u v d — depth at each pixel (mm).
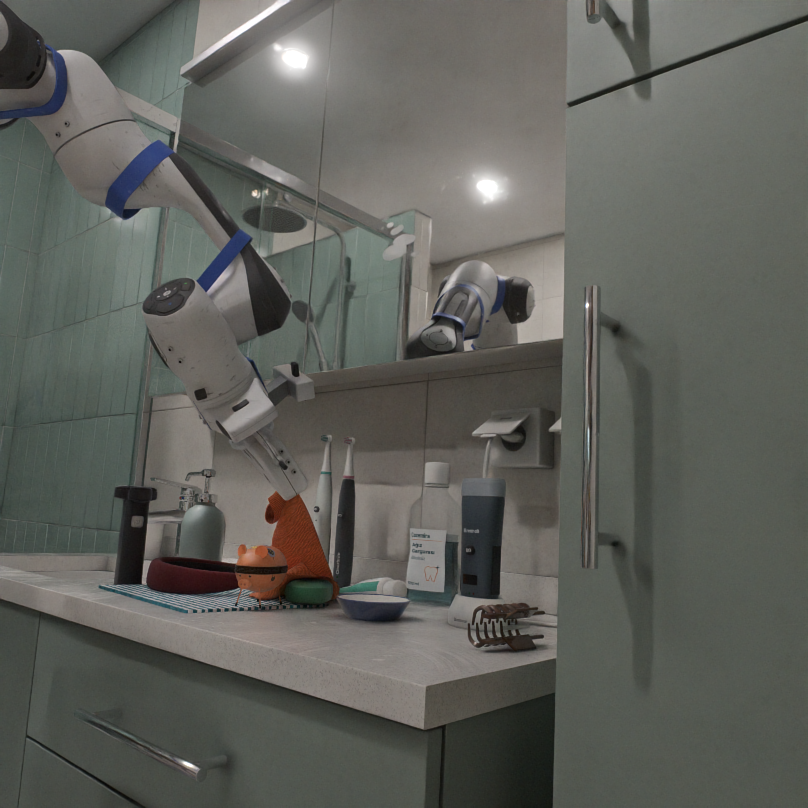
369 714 551
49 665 915
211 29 1886
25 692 950
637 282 536
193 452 1618
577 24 609
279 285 930
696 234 511
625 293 541
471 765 545
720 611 461
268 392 927
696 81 529
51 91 830
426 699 505
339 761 563
